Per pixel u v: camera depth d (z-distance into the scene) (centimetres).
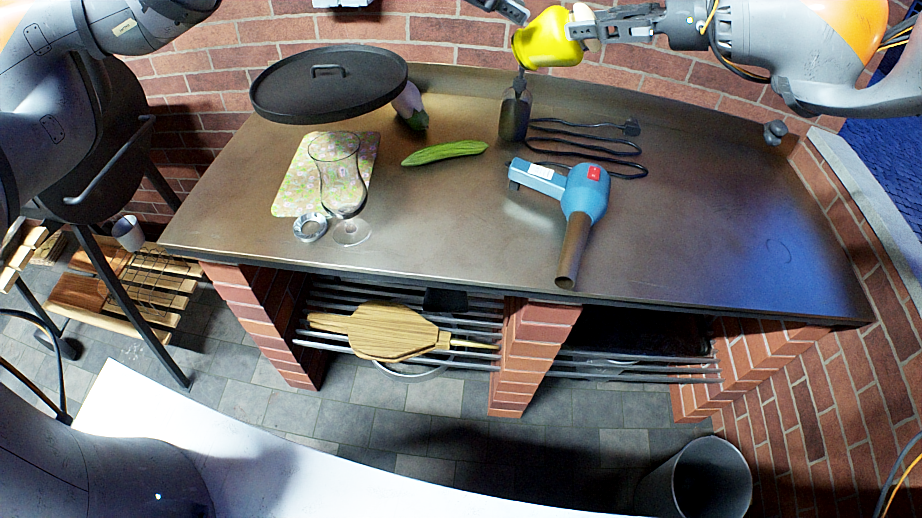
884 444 58.3
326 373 141.4
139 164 91.9
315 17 89.5
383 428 130.6
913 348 56.0
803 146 99.4
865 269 73.9
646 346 115.8
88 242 80.1
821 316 65.6
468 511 40.6
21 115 23.7
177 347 140.4
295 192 76.0
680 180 87.8
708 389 117.2
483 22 89.2
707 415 127.6
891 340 62.9
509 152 88.4
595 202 68.7
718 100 95.9
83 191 72.6
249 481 40.0
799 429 88.9
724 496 98.5
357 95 69.9
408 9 87.7
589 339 116.6
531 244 71.5
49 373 121.7
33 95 26.2
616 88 96.5
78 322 139.9
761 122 98.0
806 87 30.6
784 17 28.0
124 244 102.5
